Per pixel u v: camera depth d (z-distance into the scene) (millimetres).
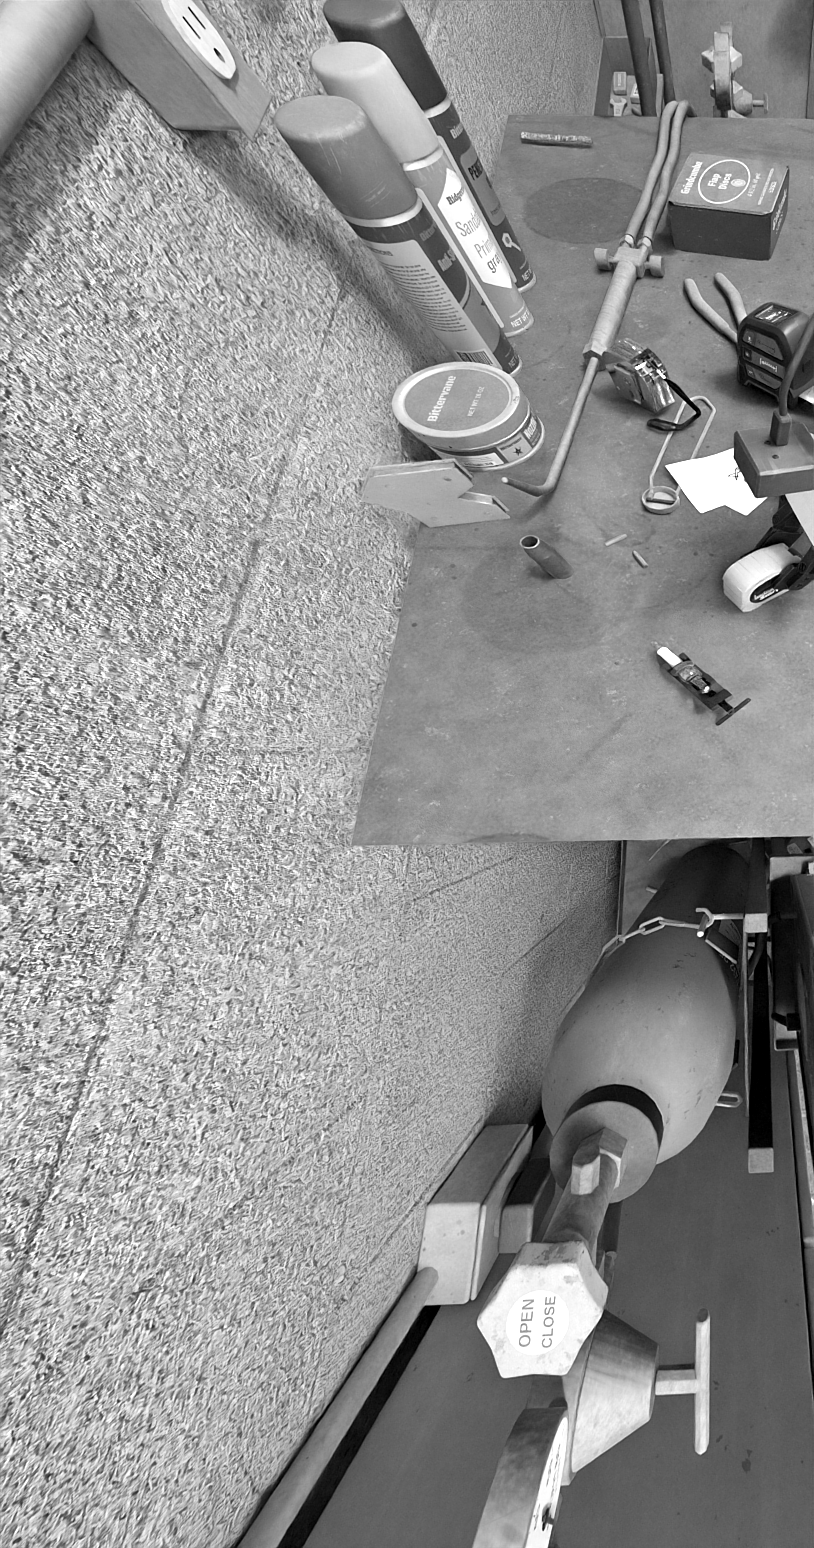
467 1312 430
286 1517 299
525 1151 531
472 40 581
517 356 486
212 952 286
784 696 395
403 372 453
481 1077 549
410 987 443
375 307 421
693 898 656
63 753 226
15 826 211
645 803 368
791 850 993
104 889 239
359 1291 381
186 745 275
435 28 512
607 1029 379
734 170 516
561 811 365
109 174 248
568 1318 222
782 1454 340
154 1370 254
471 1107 530
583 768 375
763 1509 316
